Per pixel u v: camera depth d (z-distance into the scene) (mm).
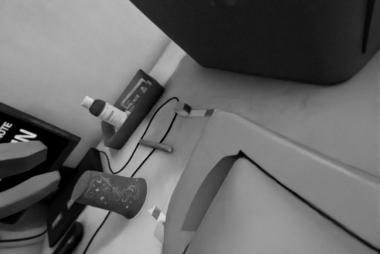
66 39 537
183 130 366
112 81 631
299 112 225
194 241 66
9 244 538
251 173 52
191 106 385
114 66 615
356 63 190
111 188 311
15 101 546
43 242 584
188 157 319
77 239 432
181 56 534
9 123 472
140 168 411
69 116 618
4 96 533
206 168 84
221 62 325
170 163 346
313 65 194
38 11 496
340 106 201
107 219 407
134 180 354
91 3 531
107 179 315
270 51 210
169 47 635
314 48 172
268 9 158
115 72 624
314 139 202
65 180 582
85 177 307
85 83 598
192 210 87
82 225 468
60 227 512
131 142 505
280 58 212
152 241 291
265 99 265
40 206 672
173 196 117
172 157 350
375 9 152
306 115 218
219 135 83
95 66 592
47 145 510
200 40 291
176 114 408
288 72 231
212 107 336
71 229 470
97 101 636
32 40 511
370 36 171
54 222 531
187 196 92
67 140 521
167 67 570
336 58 179
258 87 284
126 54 617
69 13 520
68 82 578
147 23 610
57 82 567
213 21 220
